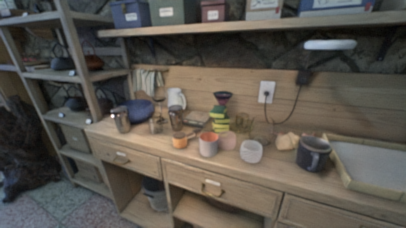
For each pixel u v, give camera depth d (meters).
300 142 0.579
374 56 0.669
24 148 1.462
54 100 1.814
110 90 1.414
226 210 0.923
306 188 0.513
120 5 0.829
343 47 0.440
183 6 0.706
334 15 0.507
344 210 0.493
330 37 0.715
